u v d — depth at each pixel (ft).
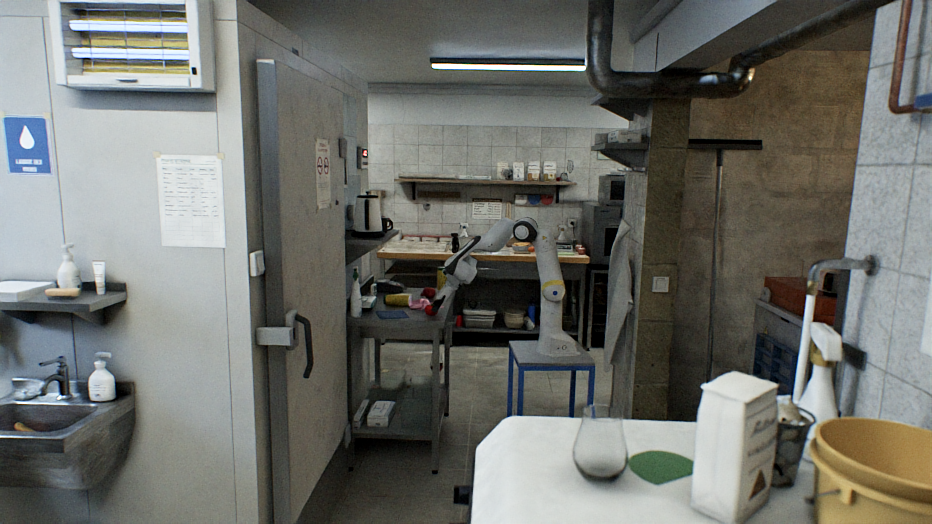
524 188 19.698
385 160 19.715
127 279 6.542
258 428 6.883
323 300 8.492
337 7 10.191
